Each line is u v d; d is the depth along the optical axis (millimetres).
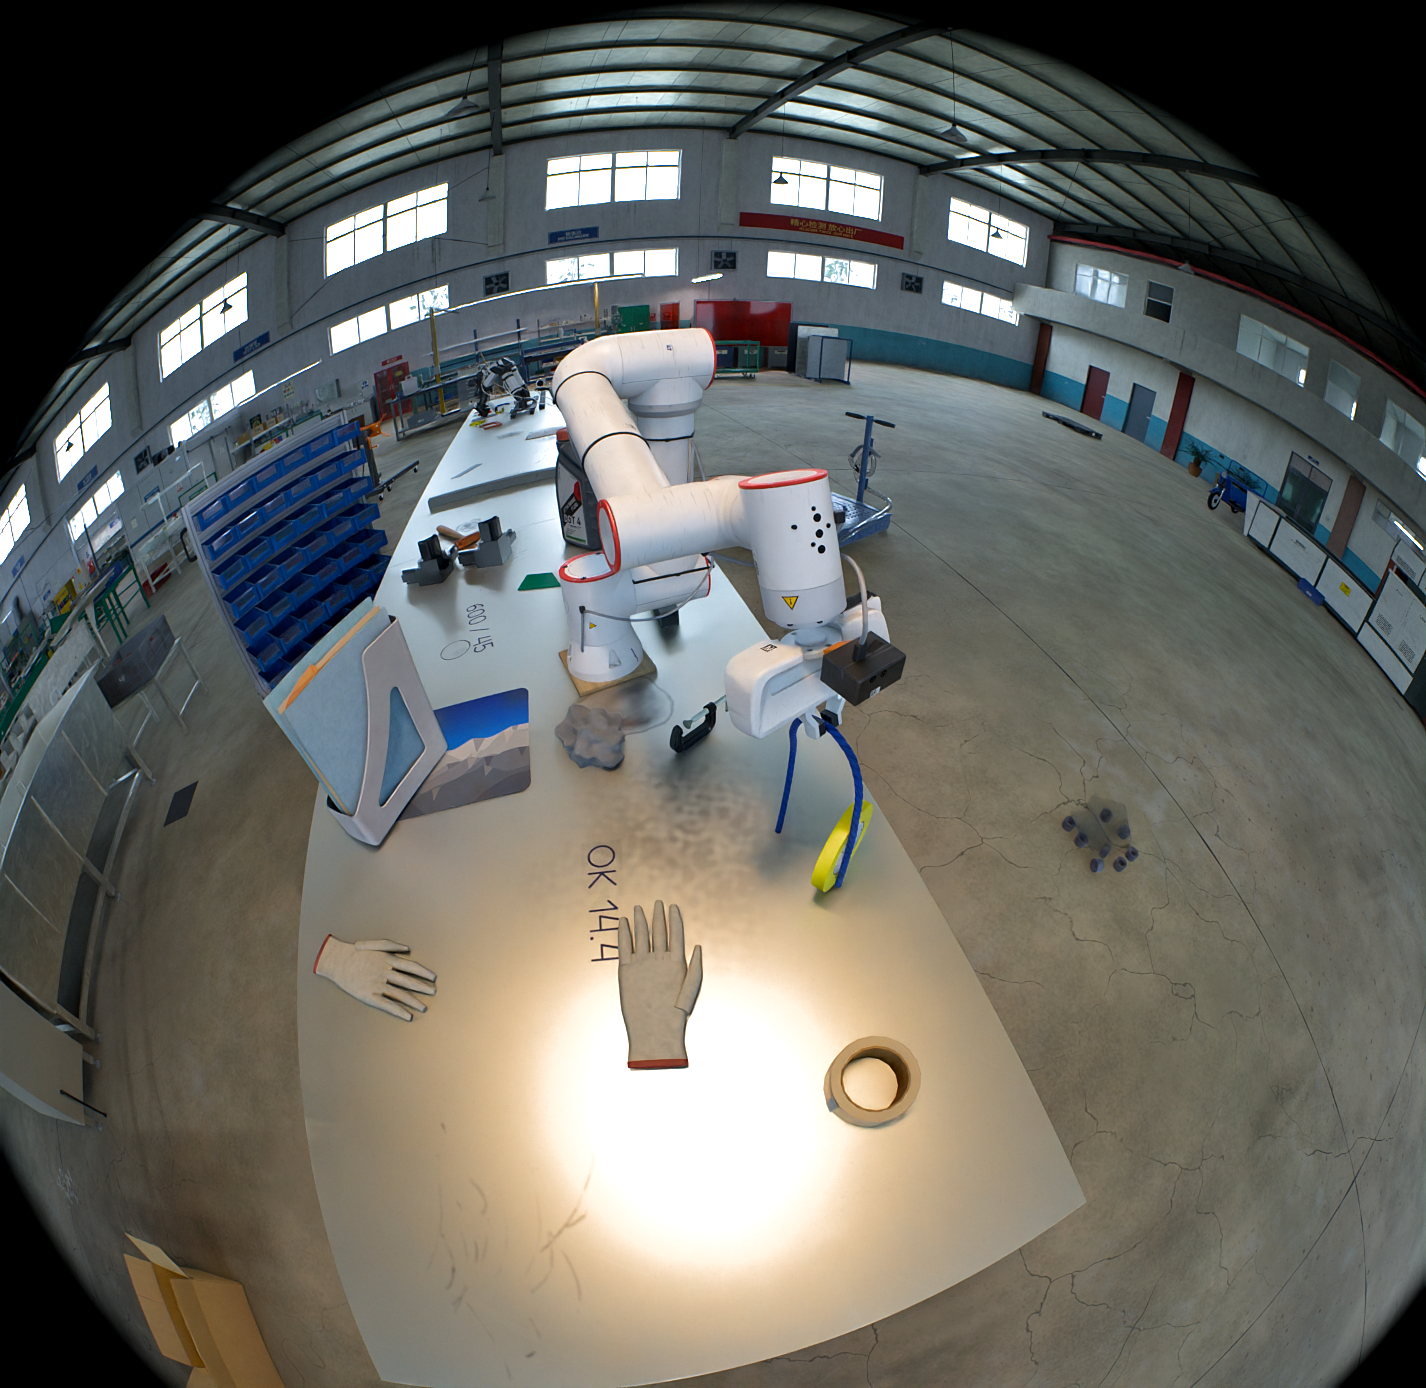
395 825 817
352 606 2493
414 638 1151
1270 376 5001
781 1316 428
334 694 626
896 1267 465
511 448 2268
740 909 757
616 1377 359
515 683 1035
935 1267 460
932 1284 446
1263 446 7257
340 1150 488
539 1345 374
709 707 916
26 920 566
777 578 473
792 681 539
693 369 622
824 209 8112
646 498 472
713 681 1041
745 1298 443
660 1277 456
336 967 635
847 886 783
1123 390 10822
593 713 903
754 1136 572
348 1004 622
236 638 1803
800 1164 551
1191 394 8547
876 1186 532
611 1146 554
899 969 707
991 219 8256
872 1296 442
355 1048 584
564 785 878
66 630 2095
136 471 5065
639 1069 617
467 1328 370
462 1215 472
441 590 1293
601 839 818
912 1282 450
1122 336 8555
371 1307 349
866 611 457
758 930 738
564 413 549
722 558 553
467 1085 580
